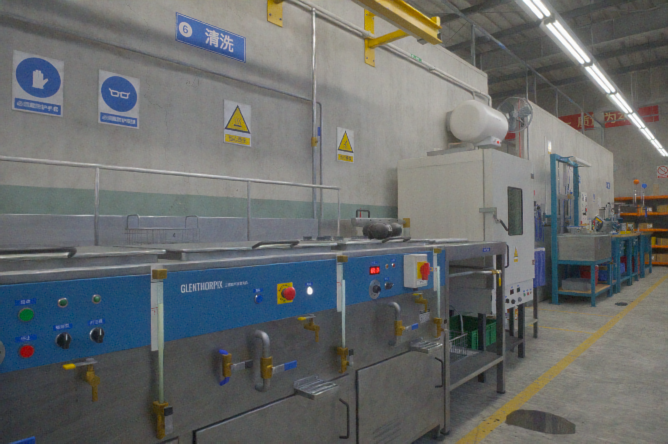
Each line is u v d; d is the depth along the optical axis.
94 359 0.926
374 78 3.167
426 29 2.703
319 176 2.733
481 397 2.526
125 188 1.860
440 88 3.879
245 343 1.216
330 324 1.470
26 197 1.591
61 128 1.680
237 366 1.112
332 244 1.557
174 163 2.027
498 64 9.513
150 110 1.945
